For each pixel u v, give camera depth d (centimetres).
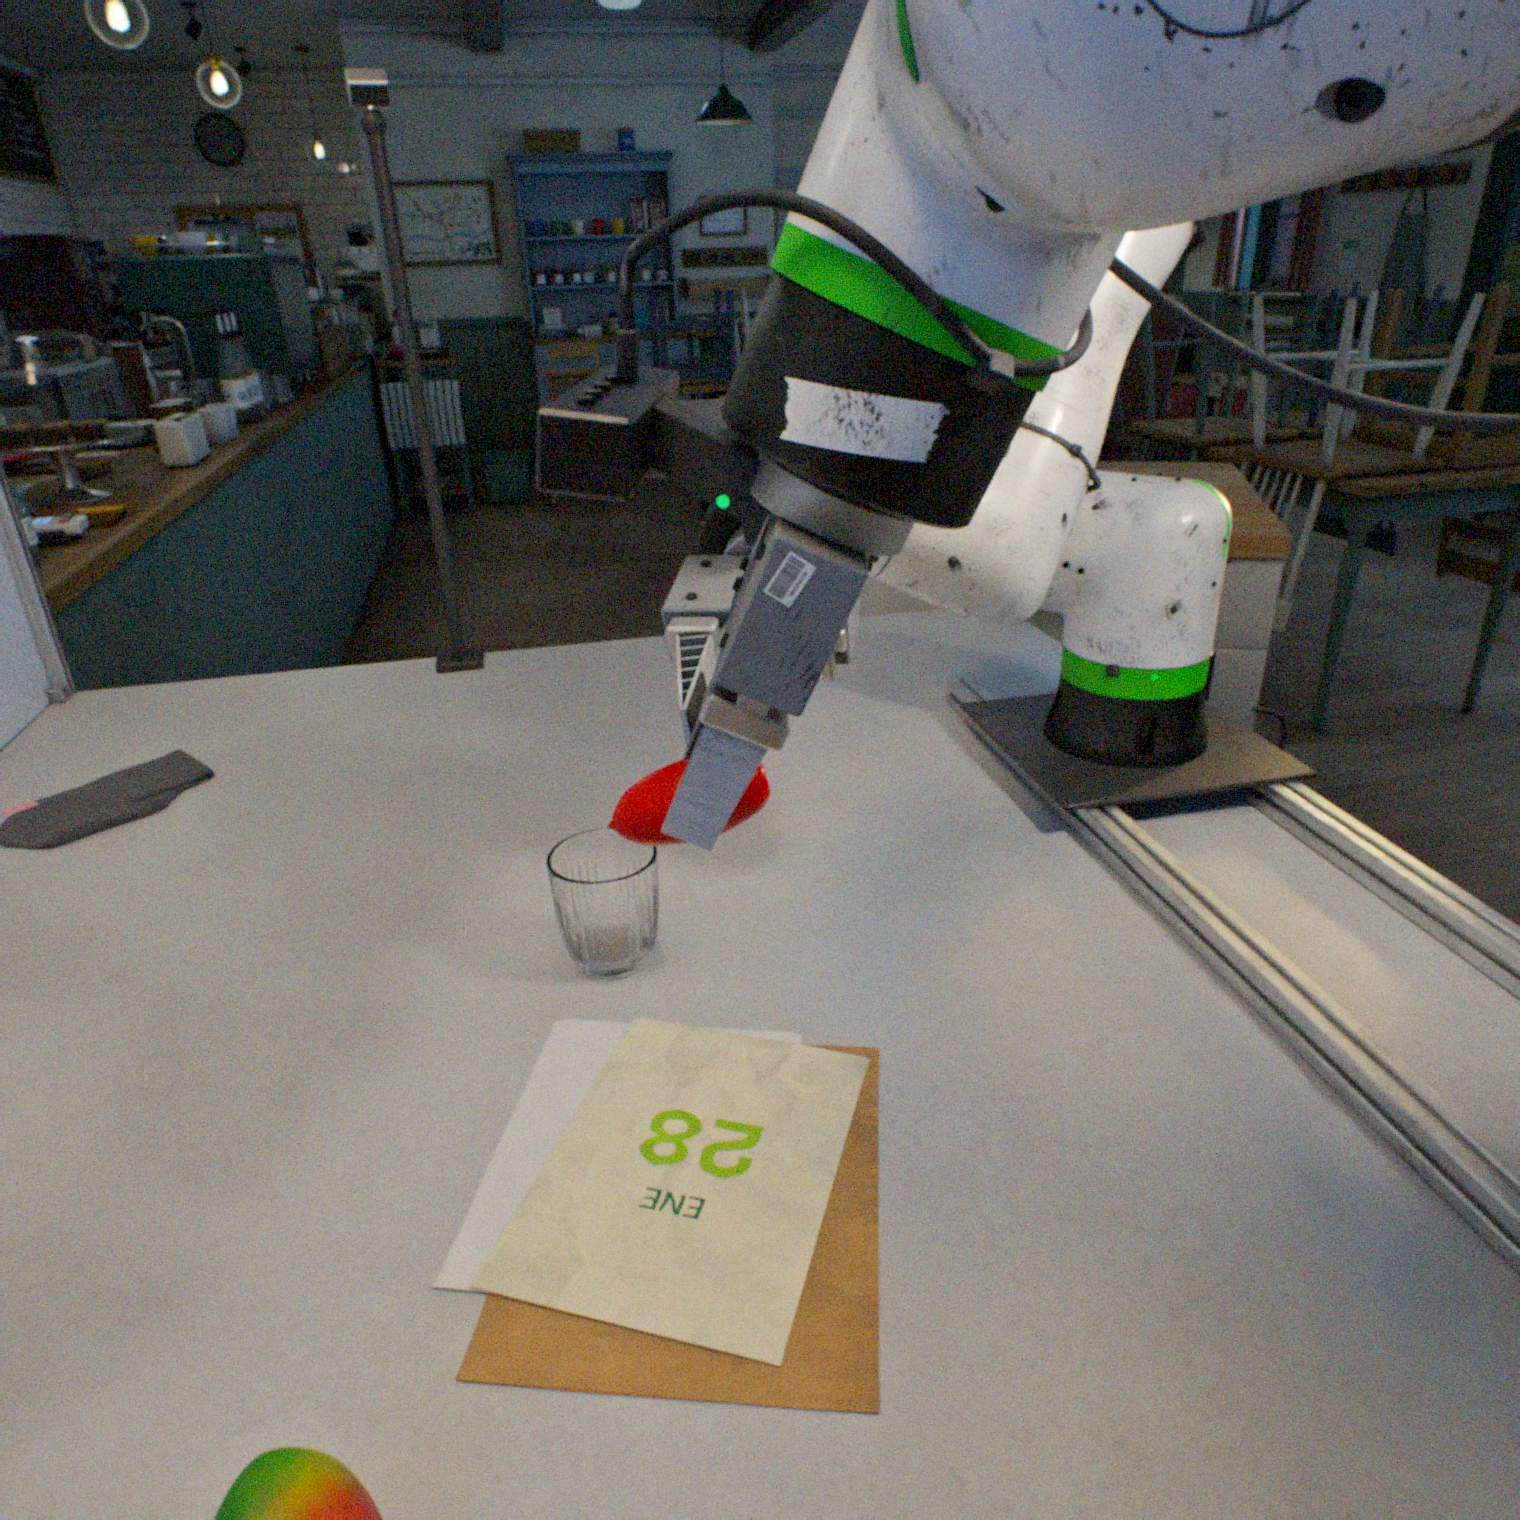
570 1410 49.6
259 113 810.3
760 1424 48.7
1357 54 18.7
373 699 132.8
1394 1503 44.8
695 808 42.7
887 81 28.2
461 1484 46.7
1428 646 387.4
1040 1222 58.3
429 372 747.2
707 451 38.0
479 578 514.5
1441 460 296.8
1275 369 34.7
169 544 231.1
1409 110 19.9
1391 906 84.6
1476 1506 44.6
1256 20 18.1
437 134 689.9
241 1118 67.5
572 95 697.0
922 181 30.5
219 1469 47.6
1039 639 145.0
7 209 702.5
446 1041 73.5
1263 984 72.3
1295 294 733.2
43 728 127.7
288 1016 76.6
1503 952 74.6
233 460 282.4
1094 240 32.2
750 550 58.9
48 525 191.7
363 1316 54.4
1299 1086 67.0
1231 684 180.9
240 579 285.5
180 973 81.8
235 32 681.7
